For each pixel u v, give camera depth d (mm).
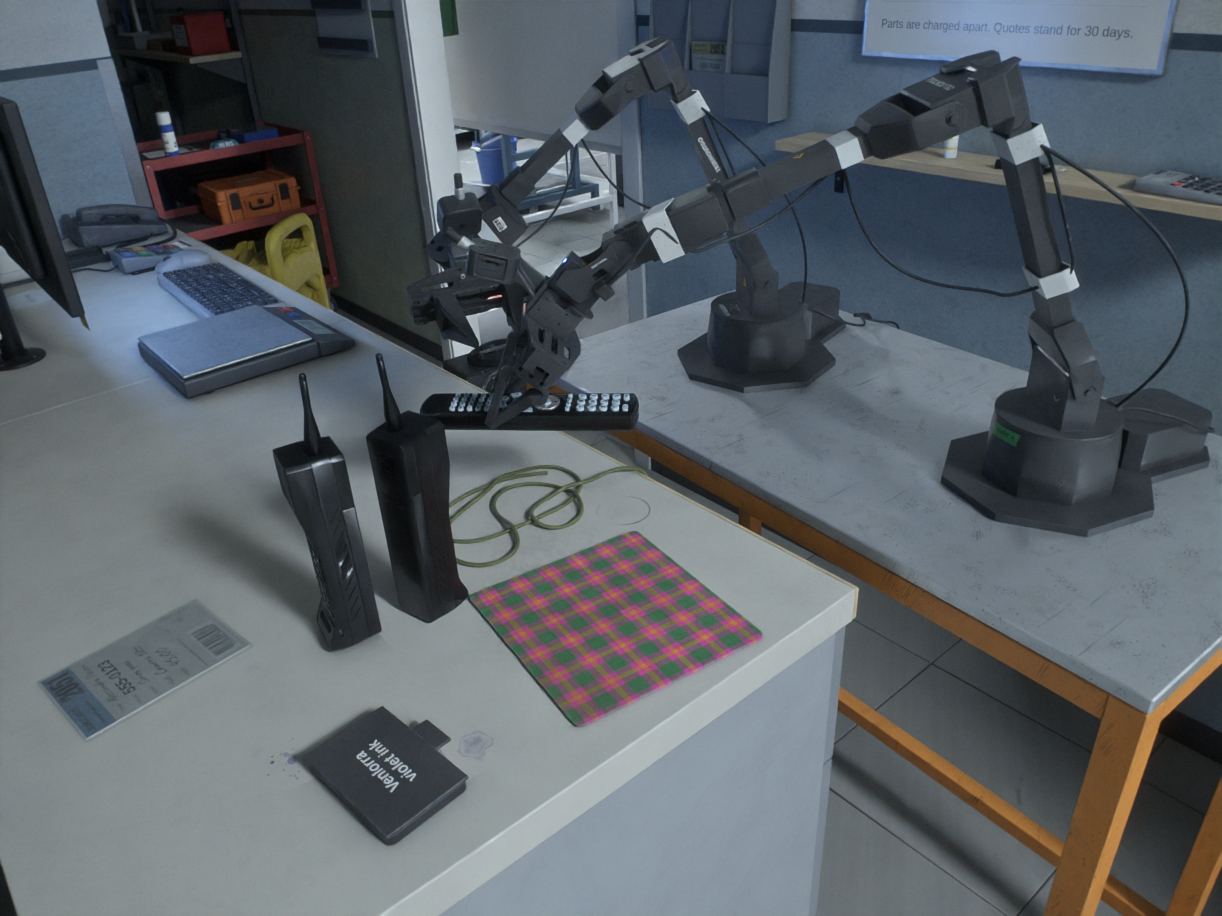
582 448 1152
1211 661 775
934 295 1937
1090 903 835
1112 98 1539
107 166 2245
